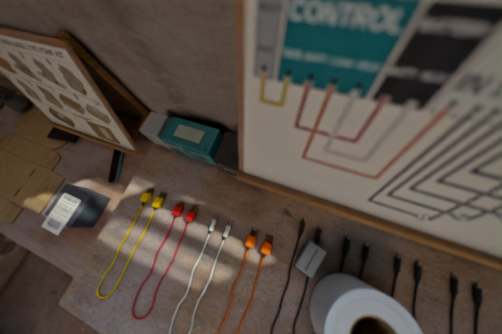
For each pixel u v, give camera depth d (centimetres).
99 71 43.2
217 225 44.9
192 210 46.9
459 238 23.4
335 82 15.5
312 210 43.7
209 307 39.0
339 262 39.4
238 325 37.4
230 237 43.6
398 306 27.3
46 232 59.7
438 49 11.8
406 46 12.2
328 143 20.3
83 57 39.5
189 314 39.0
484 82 12.1
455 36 11.1
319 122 18.8
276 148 23.9
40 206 63.0
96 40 36.2
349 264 39.1
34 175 67.8
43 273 131.8
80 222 53.8
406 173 19.3
